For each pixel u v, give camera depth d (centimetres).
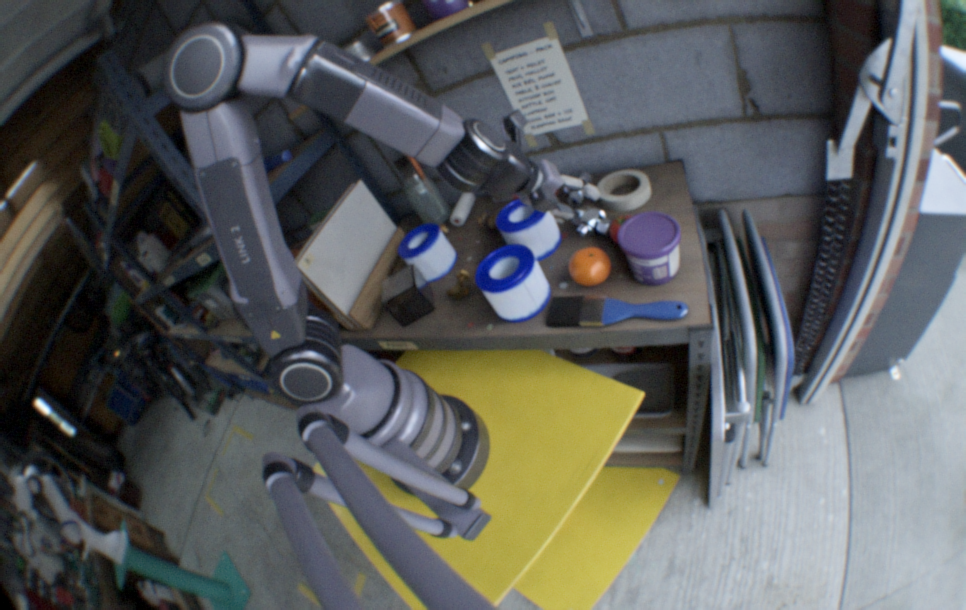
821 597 49.7
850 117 33.6
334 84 25.7
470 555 49.4
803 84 48.4
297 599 119.2
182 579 102.0
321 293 72.2
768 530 77.8
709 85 58.3
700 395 62.7
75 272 282.5
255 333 34.8
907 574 29.7
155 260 118.0
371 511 12.7
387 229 90.5
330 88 25.9
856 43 29.2
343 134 91.1
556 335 58.4
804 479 81.4
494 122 80.0
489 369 74.0
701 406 66.2
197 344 210.1
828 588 50.3
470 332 66.4
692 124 66.5
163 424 307.4
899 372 77.4
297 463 21.1
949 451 43.2
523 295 59.1
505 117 42.7
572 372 65.6
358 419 44.7
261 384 216.5
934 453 48.9
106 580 59.7
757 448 98.4
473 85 73.5
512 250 62.9
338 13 62.4
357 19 63.4
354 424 45.0
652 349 94.8
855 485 67.5
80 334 359.7
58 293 235.8
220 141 23.8
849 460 74.5
